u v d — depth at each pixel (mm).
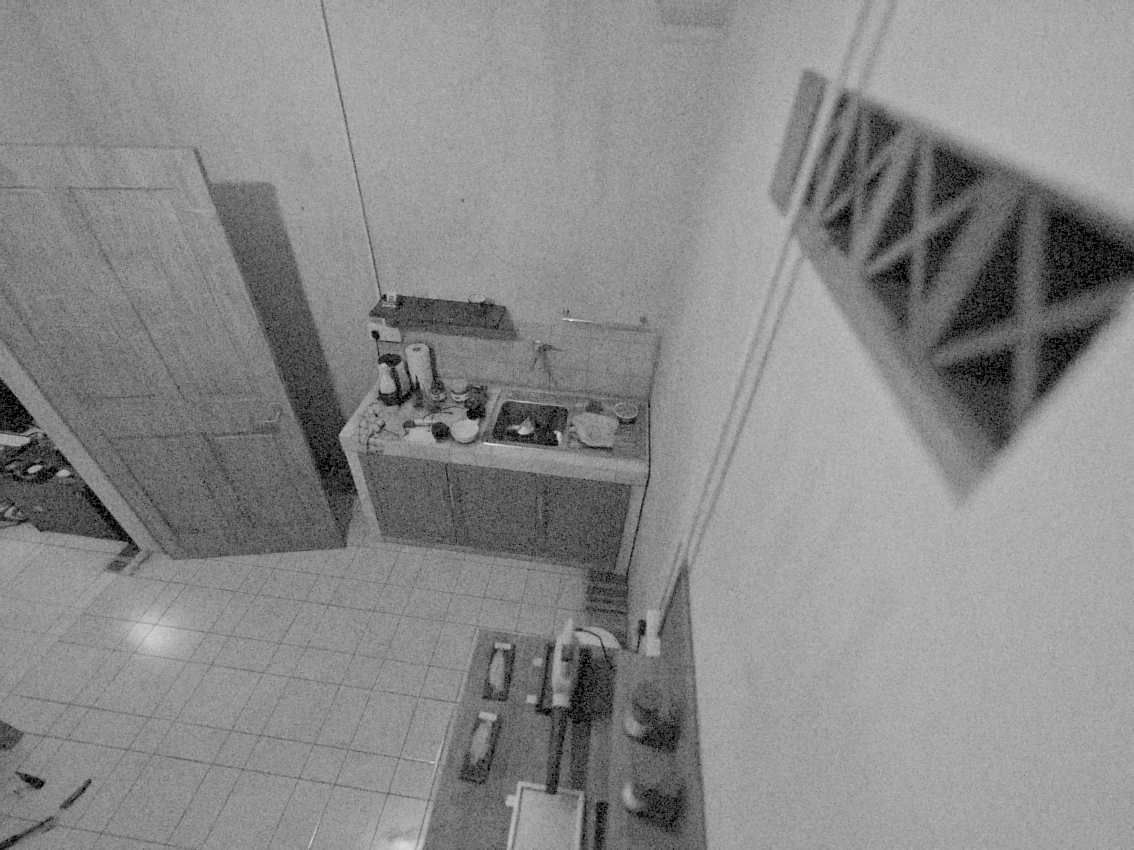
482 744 1594
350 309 2801
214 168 2399
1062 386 391
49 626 2688
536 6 1870
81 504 2870
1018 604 334
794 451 737
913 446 463
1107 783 268
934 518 424
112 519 2999
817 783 564
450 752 1590
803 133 958
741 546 933
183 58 2122
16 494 2889
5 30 1995
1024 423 396
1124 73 303
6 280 1907
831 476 615
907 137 597
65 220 1797
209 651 2625
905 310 604
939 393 488
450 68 2027
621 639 2770
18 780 2177
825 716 564
